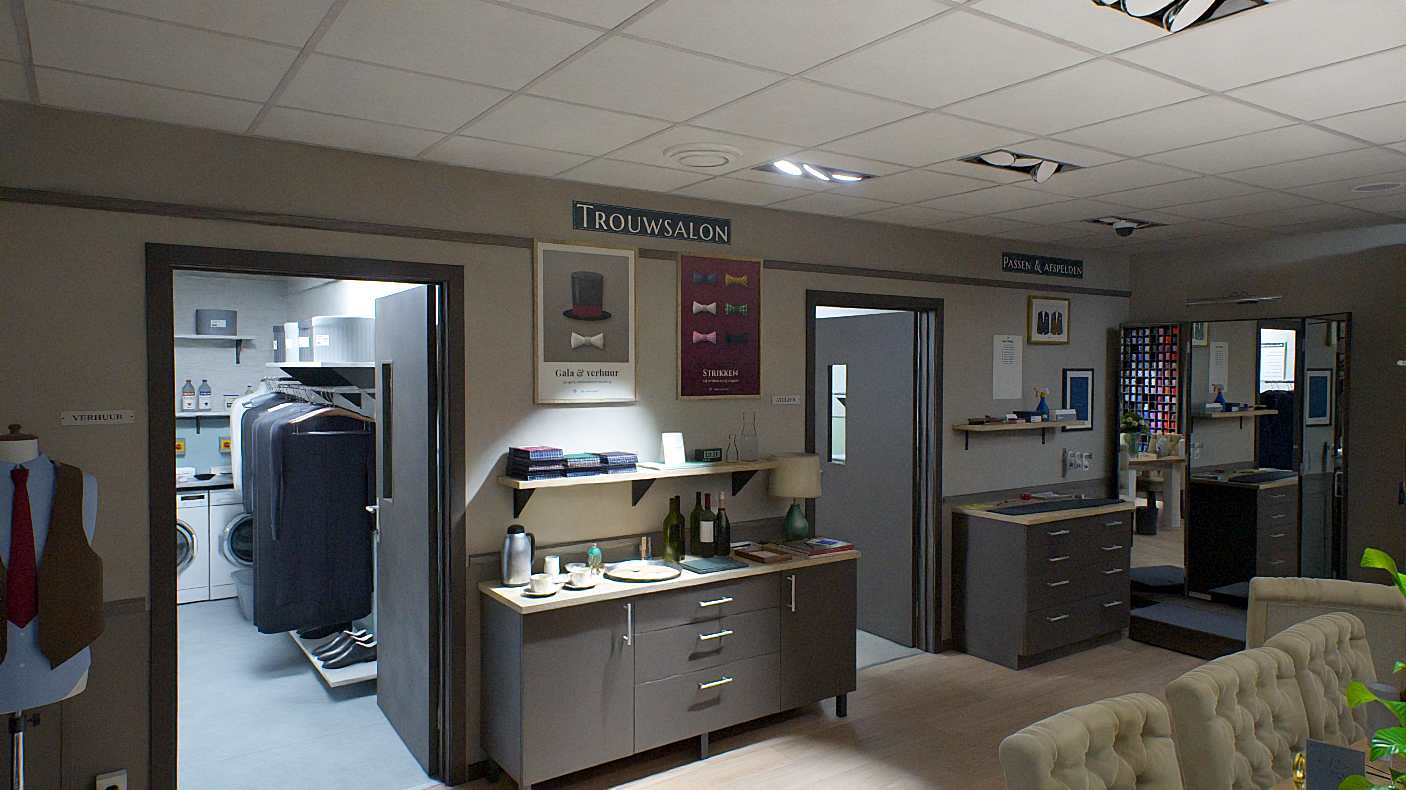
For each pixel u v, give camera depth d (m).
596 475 3.857
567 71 2.545
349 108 2.925
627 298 4.191
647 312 4.266
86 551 2.707
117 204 3.049
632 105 2.868
